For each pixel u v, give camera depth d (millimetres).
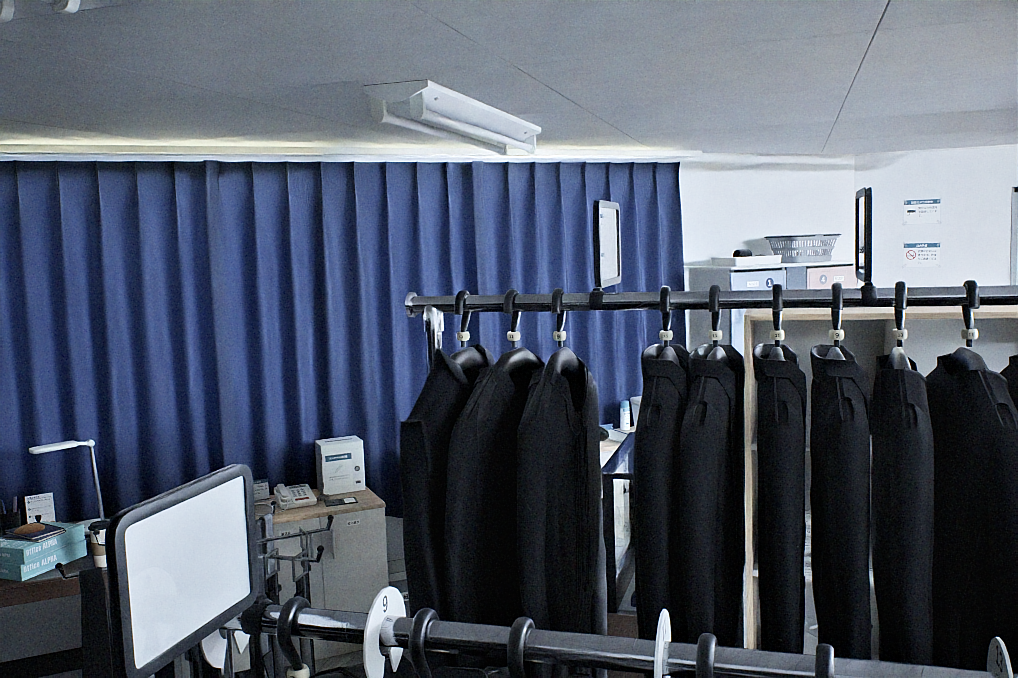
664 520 1067
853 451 1018
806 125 4241
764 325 3069
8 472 4000
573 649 719
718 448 1088
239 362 4403
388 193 4632
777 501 1029
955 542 1143
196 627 729
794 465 1032
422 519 1165
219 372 4298
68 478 4138
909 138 5038
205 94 2828
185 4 1799
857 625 1003
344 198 4552
